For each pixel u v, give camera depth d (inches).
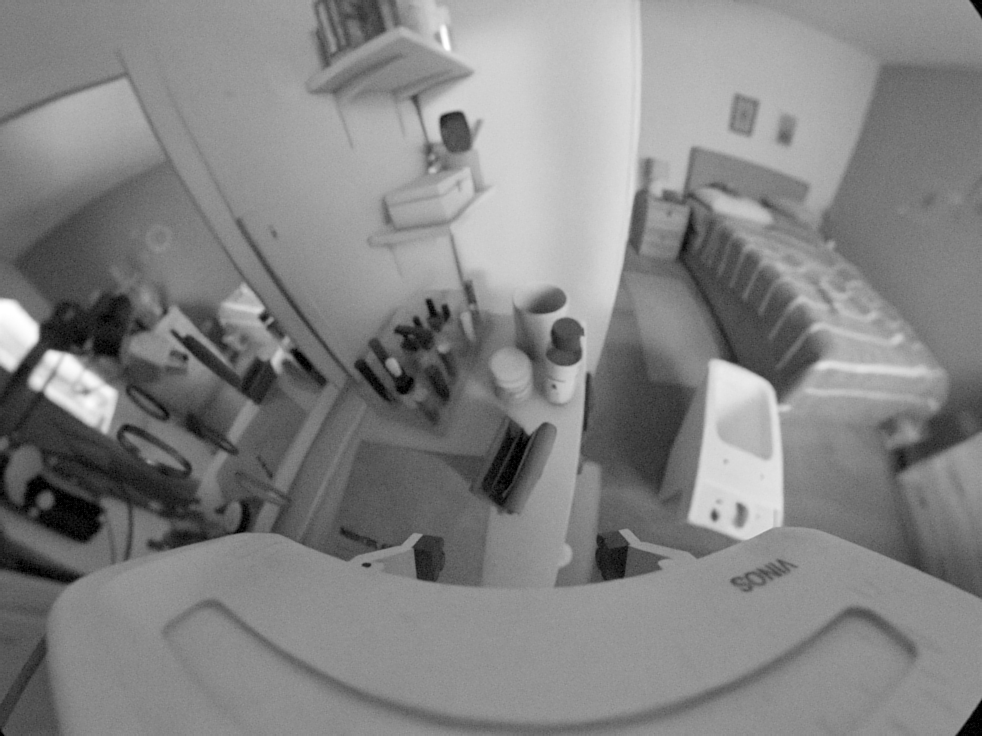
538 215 25.09
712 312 52.54
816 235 30.84
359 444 13.91
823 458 20.47
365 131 13.81
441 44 9.26
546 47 10.92
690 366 43.72
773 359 26.66
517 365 12.97
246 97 5.32
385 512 10.89
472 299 16.14
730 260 39.59
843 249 27.42
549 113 15.94
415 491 11.51
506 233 28.12
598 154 17.65
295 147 9.38
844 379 14.34
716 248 45.28
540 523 9.75
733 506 16.56
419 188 14.11
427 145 19.23
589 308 32.98
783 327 24.23
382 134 15.55
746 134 33.57
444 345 13.78
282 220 10.45
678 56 27.29
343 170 13.42
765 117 26.13
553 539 9.14
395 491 11.61
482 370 16.08
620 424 40.40
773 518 12.81
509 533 9.69
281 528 9.99
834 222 28.46
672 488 25.36
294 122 8.53
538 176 21.49
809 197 32.70
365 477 12.29
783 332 24.28
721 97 30.12
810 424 25.73
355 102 11.73
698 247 52.97
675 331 50.59
